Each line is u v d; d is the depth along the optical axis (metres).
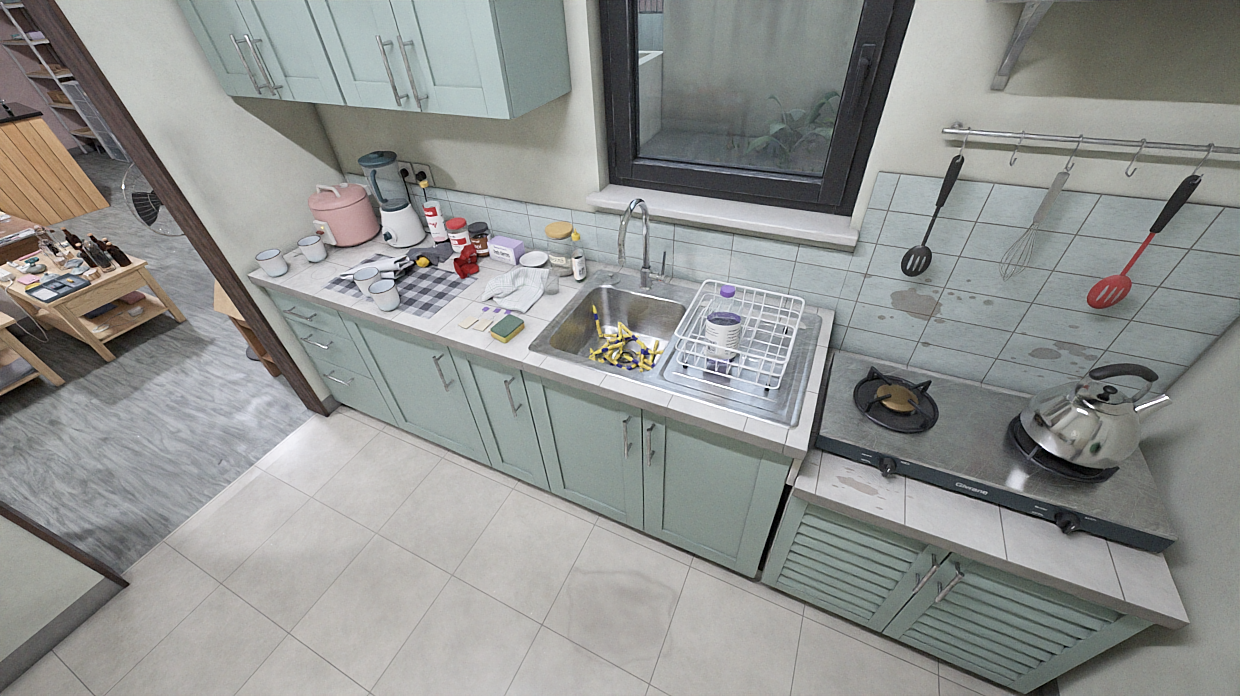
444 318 1.593
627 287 1.670
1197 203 0.995
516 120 1.610
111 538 1.970
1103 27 0.909
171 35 1.548
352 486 2.099
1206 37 0.862
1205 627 0.973
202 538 1.947
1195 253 1.042
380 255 1.957
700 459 1.369
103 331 2.909
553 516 1.933
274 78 1.532
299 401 2.528
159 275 3.682
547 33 1.284
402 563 1.818
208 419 2.464
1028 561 1.033
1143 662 1.092
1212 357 1.127
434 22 1.171
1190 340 1.141
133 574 1.846
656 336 1.708
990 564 1.065
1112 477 1.082
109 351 2.870
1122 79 0.939
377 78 1.356
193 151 1.673
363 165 1.775
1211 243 1.021
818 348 1.375
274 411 2.481
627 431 1.432
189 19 1.541
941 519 1.116
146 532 1.982
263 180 1.897
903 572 1.279
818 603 1.542
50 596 1.616
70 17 1.347
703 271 1.634
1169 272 1.081
